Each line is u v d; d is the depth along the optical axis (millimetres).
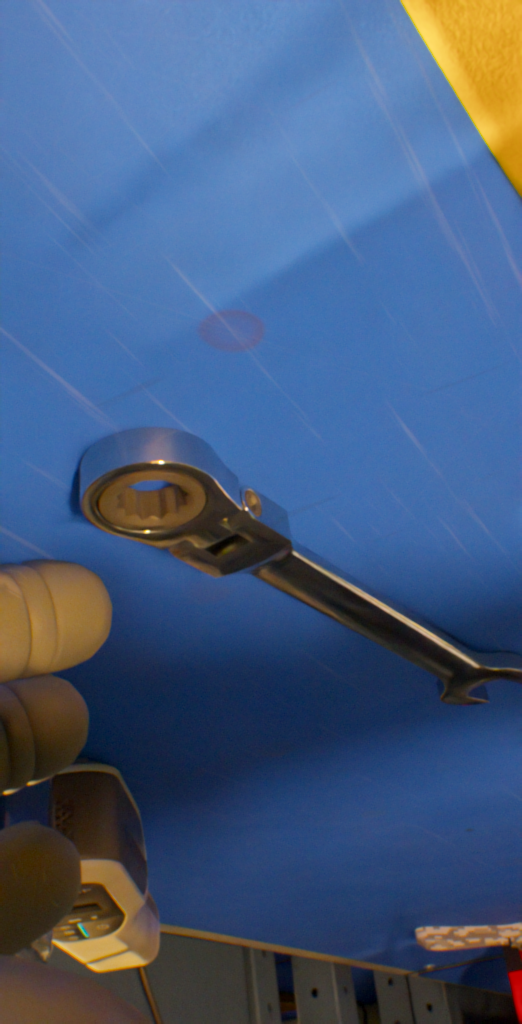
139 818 505
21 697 161
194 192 197
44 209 196
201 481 260
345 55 177
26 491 275
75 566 152
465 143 196
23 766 158
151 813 543
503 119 191
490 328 242
